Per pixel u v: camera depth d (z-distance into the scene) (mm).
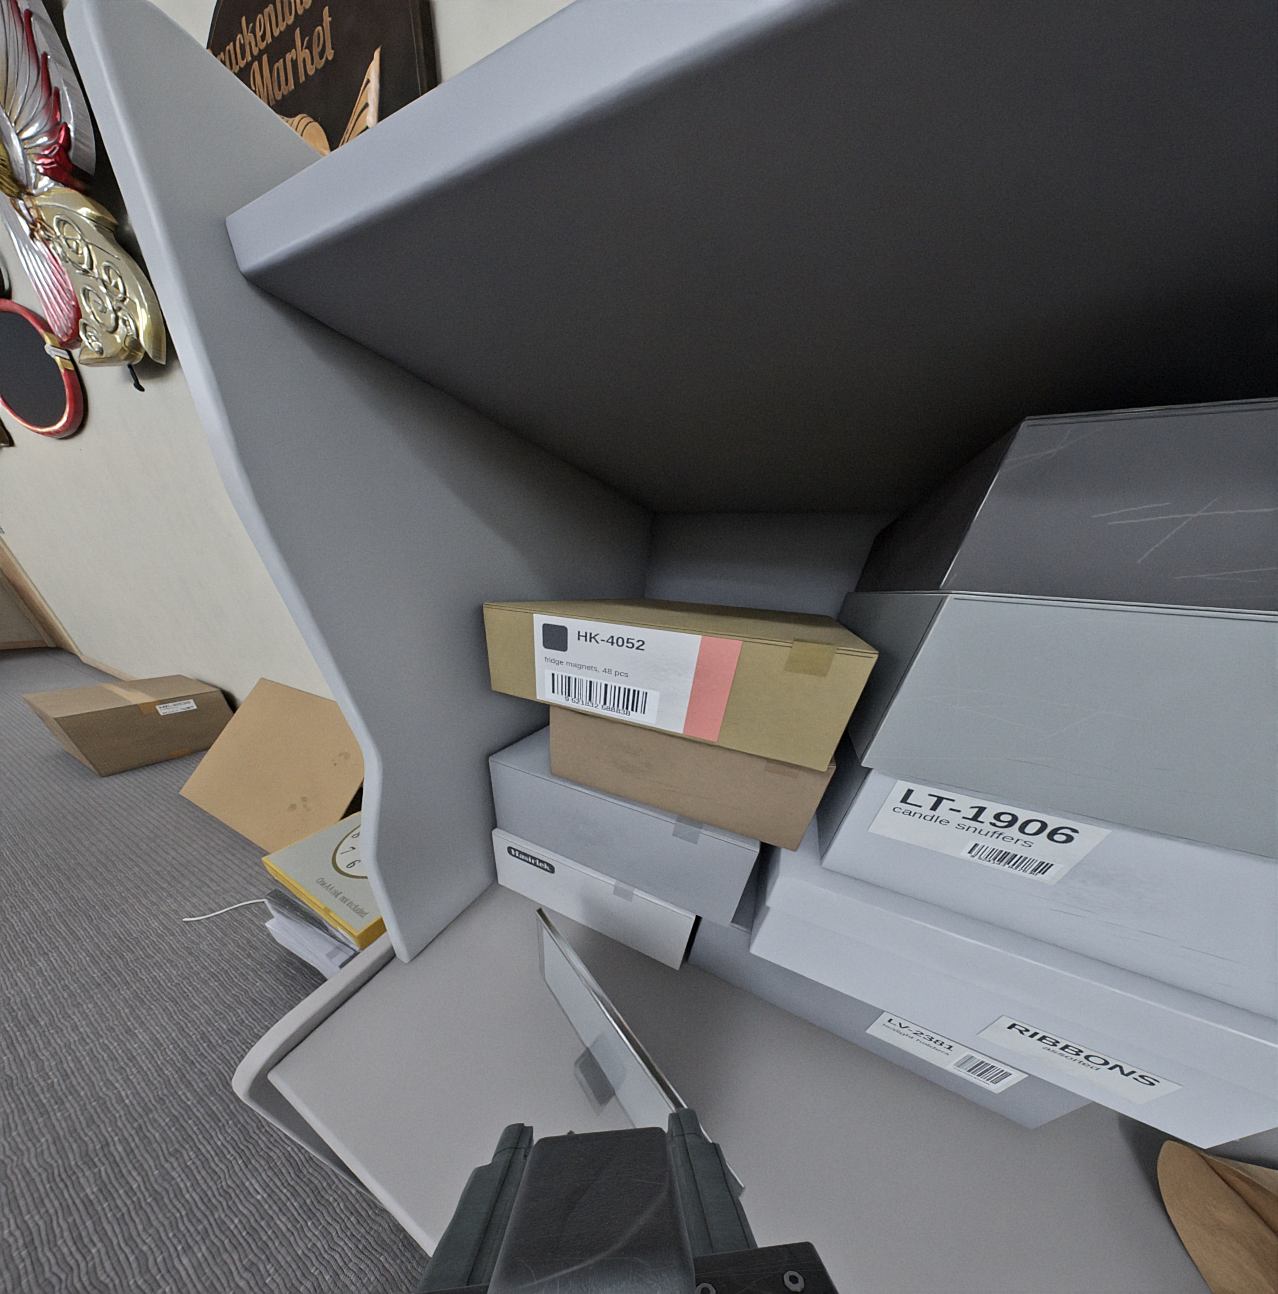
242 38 450
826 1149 211
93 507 1304
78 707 1196
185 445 905
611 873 290
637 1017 268
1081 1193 202
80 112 571
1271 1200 190
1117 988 152
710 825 234
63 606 2054
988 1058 216
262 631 1145
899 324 119
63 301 764
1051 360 130
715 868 238
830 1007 256
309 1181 469
